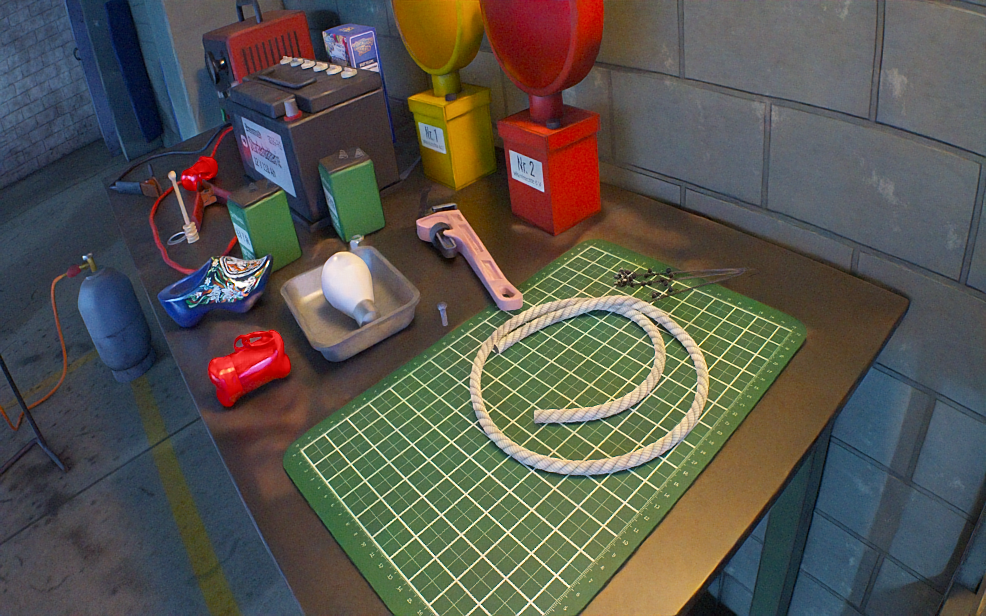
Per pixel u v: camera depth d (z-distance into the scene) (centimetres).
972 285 53.8
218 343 71.6
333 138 89.3
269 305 76.8
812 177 65.3
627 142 86.5
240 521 164.5
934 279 57.3
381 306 72.2
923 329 60.3
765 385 52.4
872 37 53.5
